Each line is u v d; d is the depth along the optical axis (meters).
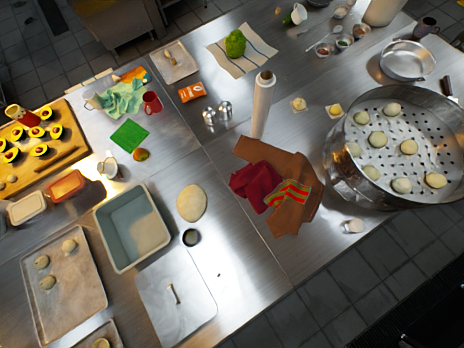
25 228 0.981
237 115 1.112
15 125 1.151
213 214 0.946
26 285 0.877
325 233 0.890
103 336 0.813
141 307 0.841
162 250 0.909
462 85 1.085
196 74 1.223
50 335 0.826
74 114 1.183
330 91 1.125
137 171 1.041
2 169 1.064
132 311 0.839
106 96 1.177
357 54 1.197
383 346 1.381
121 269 0.812
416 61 1.150
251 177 0.970
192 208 0.902
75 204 1.004
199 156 1.047
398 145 0.844
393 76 1.104
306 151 1.019
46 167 1.052
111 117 1.160
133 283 0.873
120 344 0.801
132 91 1.175
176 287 0.849
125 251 0.911
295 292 1.515
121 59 2.389
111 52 2.436
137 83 1.222
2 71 2.447
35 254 0.934
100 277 0.888
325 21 1.297
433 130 0.856
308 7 1.348
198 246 0.905
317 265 0.851
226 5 2.578
